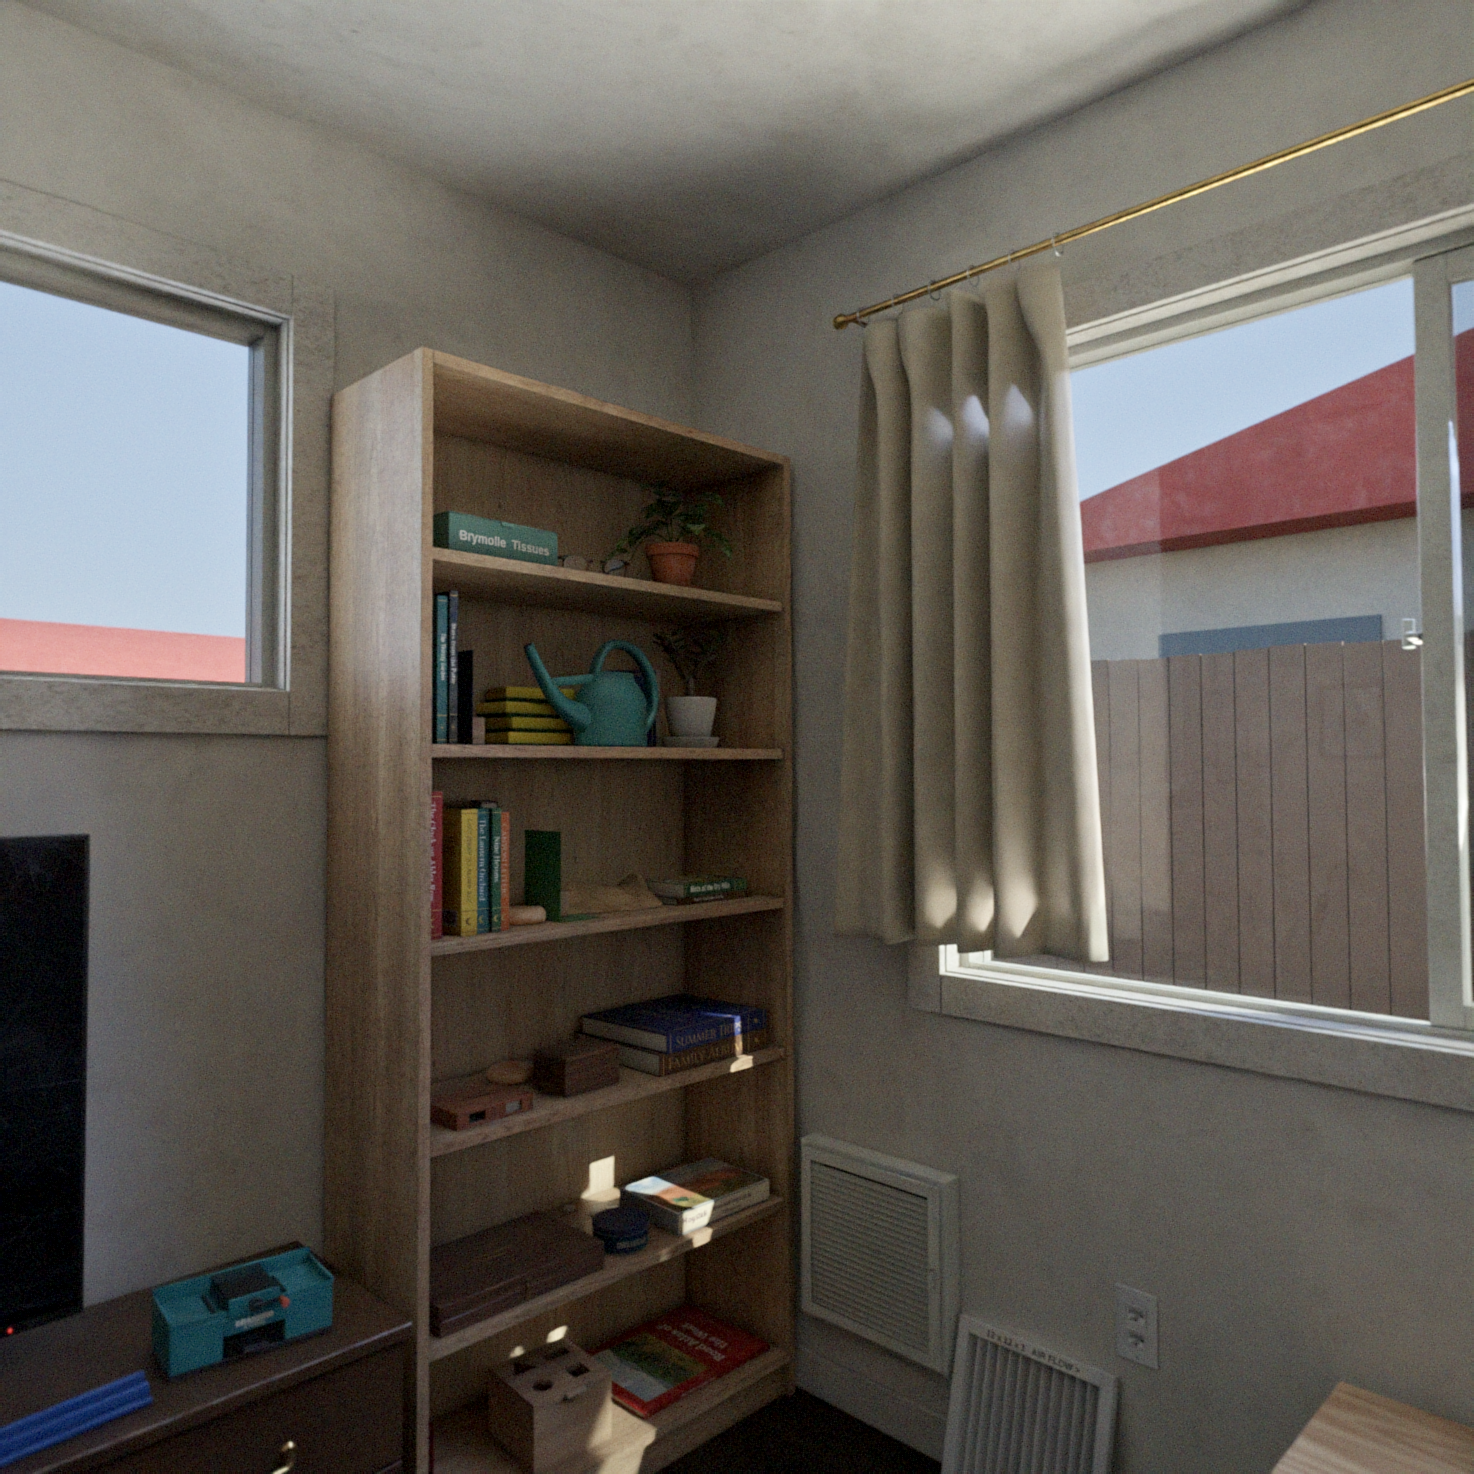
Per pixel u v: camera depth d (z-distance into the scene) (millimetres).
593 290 2366
